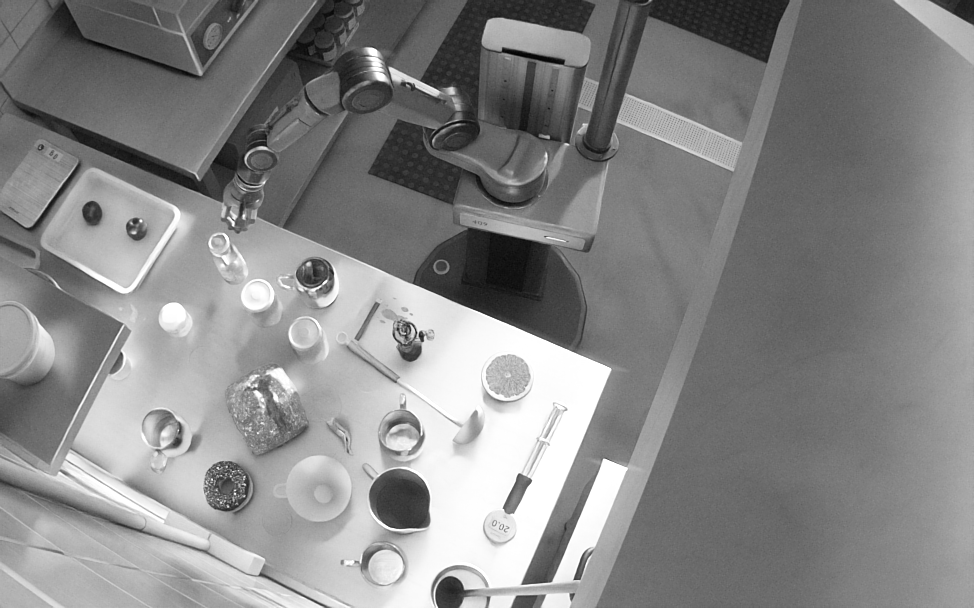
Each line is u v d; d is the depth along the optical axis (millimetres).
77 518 727
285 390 1584
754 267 424
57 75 1921
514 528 1551
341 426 1618
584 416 1662
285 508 1573
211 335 1689
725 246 464
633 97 2970
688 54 3063
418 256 2712
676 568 359
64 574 431
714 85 3016
